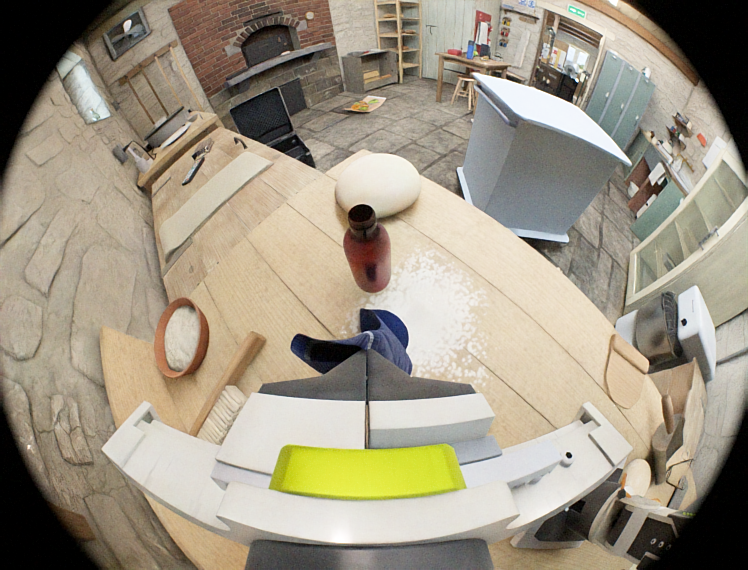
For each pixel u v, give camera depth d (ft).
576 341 0.867
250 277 1.172
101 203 1.088
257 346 0.958
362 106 7.250
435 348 0.944
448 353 0.932
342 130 6.826
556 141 2.046
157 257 2.048
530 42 5.064
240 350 0.884
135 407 0.585
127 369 0.683
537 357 0.871
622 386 0.682
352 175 1.158
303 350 0.541
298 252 1.206
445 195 1.292
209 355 1.005
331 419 0.181
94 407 0.372
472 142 3.812
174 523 0.292
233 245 1.527
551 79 7.335
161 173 2.657
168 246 1.542
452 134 6.330
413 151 5.928
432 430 0.176
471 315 0.988
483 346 0.926
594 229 4.446
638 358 0.682
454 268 1.089
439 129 6.475
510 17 4.285
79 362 0.389
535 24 3.732
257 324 1.056
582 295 0.957
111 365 0.574
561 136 1.939
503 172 2.841
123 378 0.616
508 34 5.416
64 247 0.456
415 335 0.974
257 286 1.144
